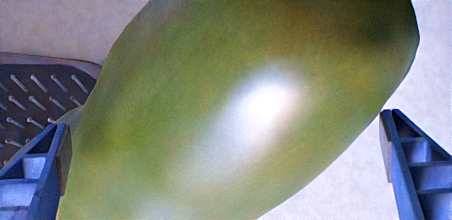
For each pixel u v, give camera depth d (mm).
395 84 311
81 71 513
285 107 299
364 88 301
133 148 326
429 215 291
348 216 502
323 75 295
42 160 320
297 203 507
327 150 316
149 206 335
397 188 310
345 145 320
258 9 293
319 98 298
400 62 306
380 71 301
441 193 288
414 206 282
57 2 539
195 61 303
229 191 323
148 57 316
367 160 504
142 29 323
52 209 313
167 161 322
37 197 296
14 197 307
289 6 291
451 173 304
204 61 302
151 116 318
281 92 297
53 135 339
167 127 316
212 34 299
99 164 337
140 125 322
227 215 334
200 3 303
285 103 299
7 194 307
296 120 302
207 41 300
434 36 506
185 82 307
